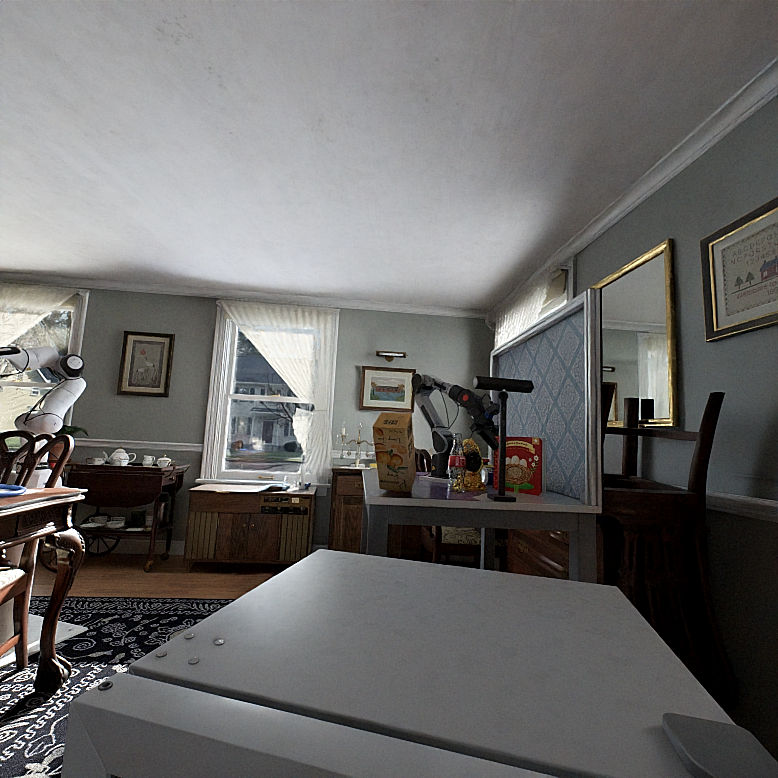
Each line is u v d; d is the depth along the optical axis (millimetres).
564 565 1678
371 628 438
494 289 3346
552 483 1372
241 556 3040
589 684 355
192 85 1503
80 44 1363
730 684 1311
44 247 2974
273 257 2947
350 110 1582
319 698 318
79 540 1685
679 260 1714
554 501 1139
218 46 1345
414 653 392
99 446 3482
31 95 1587
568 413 1294
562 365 1351
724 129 1518
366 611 480
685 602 1445
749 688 1319
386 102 1535
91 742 294
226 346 3692
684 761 267
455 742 280
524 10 1186
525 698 331
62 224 2613
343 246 2721
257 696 319
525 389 1152
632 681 363
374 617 465
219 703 306
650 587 1356
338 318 3783
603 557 1436
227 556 3030
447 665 374
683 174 1721
